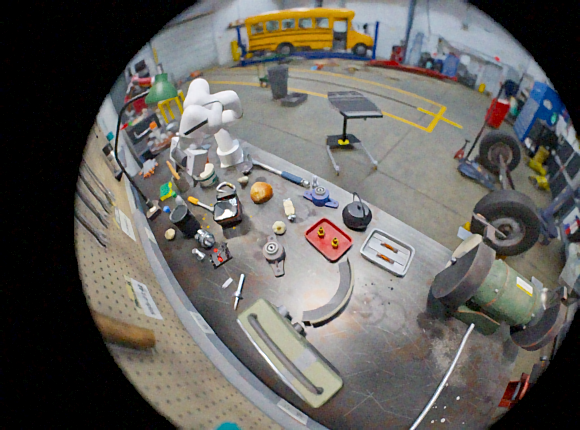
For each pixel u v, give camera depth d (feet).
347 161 7.760
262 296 1.789
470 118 12.965
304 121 9.919
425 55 24.115
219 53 27.893
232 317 1.634
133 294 0.799
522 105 13.652
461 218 6.215
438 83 20.529
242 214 2.380
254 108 11.351
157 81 1.281
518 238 4.308
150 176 2.895
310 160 7.728
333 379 1.010
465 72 22.403
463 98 17.403
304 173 2.870
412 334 1.600
